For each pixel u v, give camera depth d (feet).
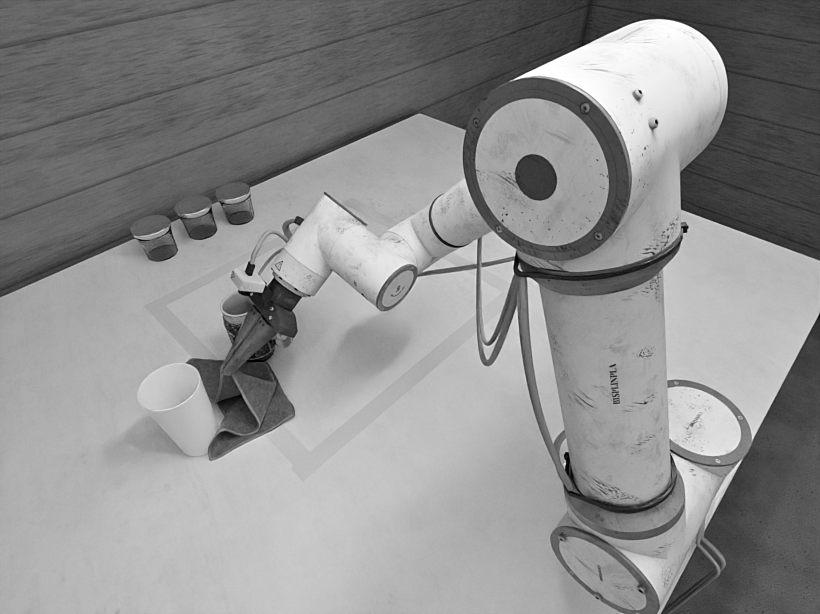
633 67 0.924
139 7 3.355
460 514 2.293
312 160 4.891
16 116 3.166
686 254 3.678
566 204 0.968
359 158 4.902
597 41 1.044
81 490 2.416
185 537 2.241
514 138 0.971
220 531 2.258
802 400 6.275
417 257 2.238
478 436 2.591
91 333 3.200
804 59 5.969
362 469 2.468
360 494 2.373
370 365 2.958
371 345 3.075
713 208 7.614
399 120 5.673
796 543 5.016
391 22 4.921
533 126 0.927
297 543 2.212
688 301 3.308
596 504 1.495
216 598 2.057
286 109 4.548
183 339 3.143
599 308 1.130
